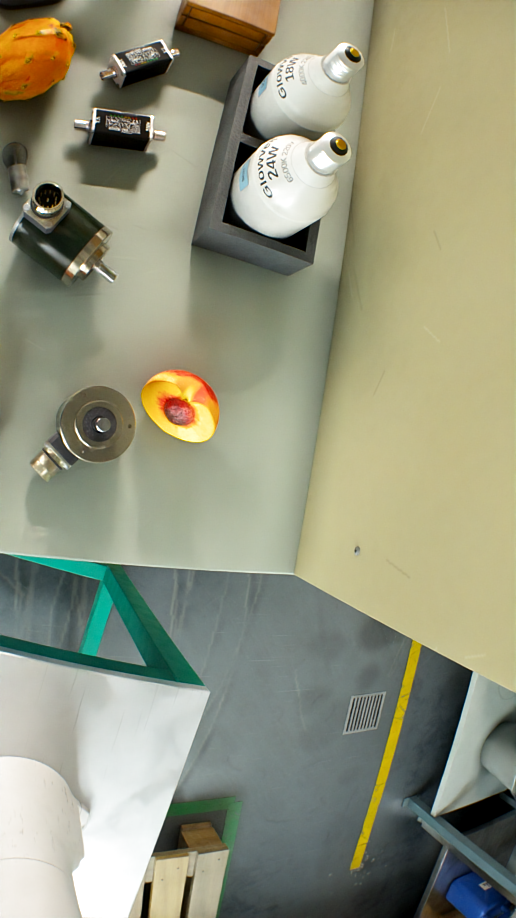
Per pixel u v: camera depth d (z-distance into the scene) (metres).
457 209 0.378
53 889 0.339
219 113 0.460
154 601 1.304
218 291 0.478
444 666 1.786
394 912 1.884
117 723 0.532
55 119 0.397
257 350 0.499
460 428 0.356
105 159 0.421
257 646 1.442
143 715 0.544
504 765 1.598
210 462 0.488
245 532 0.509
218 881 1.299
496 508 0.318
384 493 0.424
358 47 0.522
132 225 0.438
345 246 0.529
